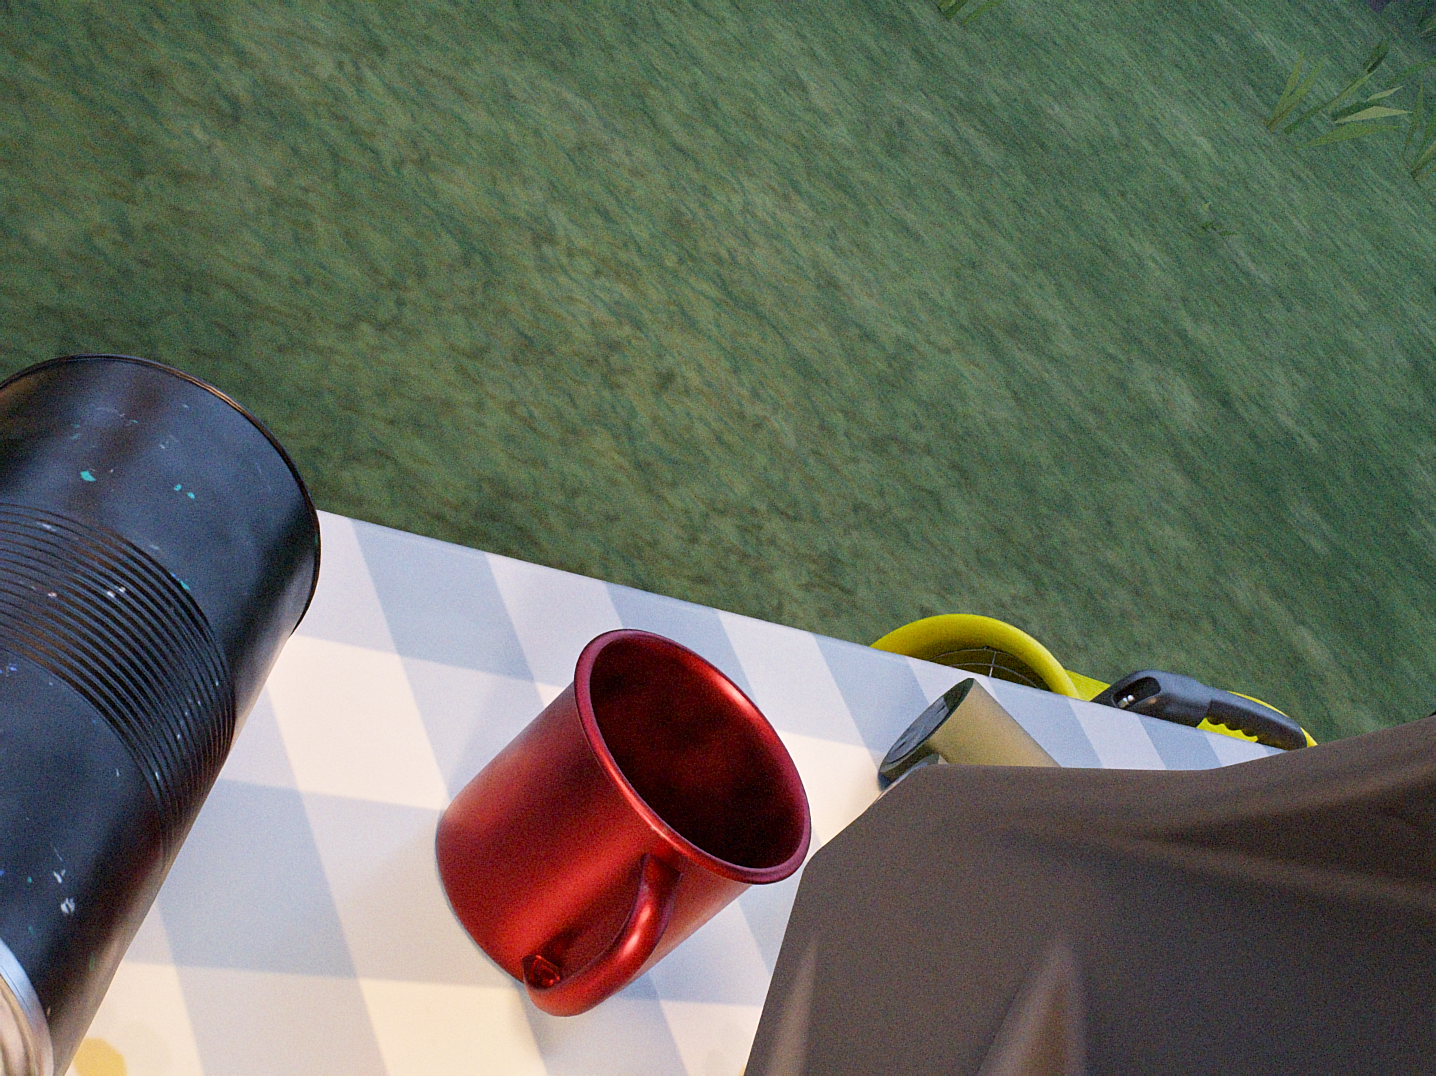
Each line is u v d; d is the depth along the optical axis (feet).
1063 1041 0.362
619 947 2.114
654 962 2.304
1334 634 13.015
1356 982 0.317
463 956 2.251
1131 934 0.371
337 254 8.262
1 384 1.995
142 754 1.666
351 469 7.455
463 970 2.238
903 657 3.294
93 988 1.572
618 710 2.393
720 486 9.117
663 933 2.132
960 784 0.458
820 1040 0.434
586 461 8.523
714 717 2.392
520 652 2.650
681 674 2.373
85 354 1.972
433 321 8.420
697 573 8.549
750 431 9.615
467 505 7.785
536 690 2.623
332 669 2.398
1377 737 0.303
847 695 3.109
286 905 2.130
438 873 2.304
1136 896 0.377
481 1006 2.222
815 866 0.494
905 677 3.257
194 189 7.894
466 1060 2.160
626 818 2.157
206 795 1.812
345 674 2.407
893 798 0.485
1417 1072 0.296
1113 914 0.380
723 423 9.492
